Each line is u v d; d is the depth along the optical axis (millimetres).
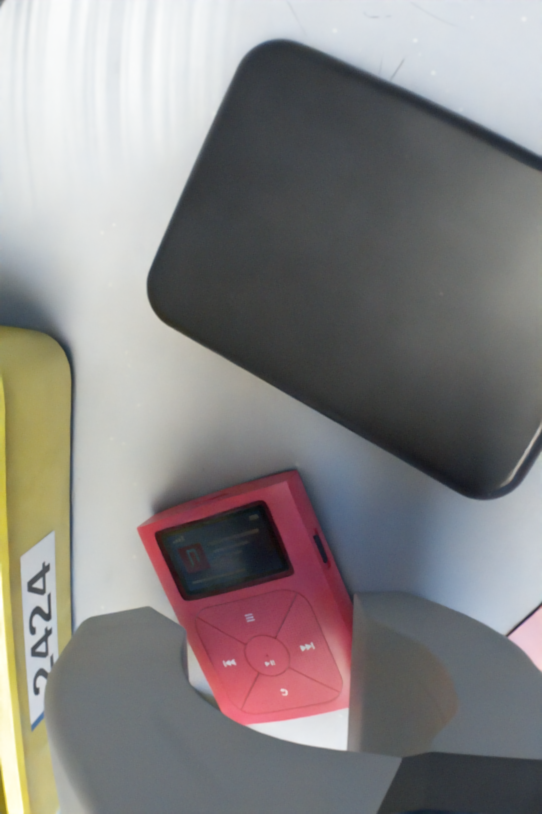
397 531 207
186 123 200
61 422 221
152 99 202
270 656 212
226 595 212
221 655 218
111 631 153
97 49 203
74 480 238
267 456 214
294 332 191
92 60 205
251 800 93
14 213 224
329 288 185
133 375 223
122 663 132
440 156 169
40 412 208
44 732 233
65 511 232
